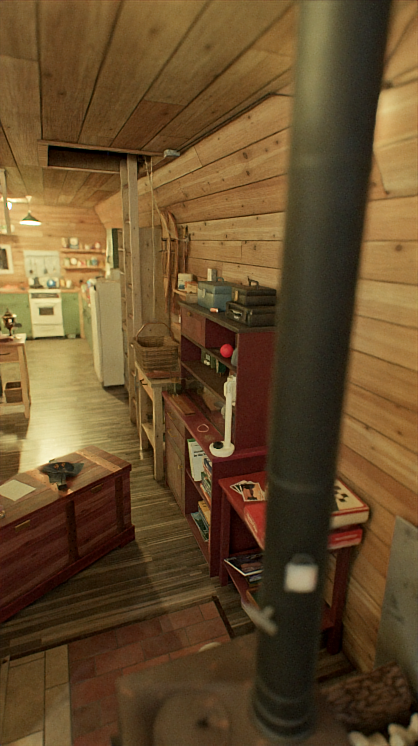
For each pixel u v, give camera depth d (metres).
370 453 1.684
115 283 5.094
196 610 2.167
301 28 0.693
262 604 1.021
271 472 0.918
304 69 0.696
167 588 2.313
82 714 1.697
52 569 2.242
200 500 2.819
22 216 7.734
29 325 7.696
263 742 1.062
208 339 2.522
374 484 1.679
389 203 1.492
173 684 1.190
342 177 0.708
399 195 1.442
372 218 1.573
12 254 7.843
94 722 1.670
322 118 0.691
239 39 1.277
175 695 1.163
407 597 1.510
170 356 3.364
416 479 1.477
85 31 1.255
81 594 2.266
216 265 3.060
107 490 2.433
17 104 1.952
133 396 4.303
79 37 1.293
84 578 2.371
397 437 1.544
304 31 0.687
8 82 1.683
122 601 2.226
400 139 1.320
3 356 4.212
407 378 1.476
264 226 2.344
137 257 3.587
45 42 1.334
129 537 2.635
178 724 1.096
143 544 2.640
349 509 1.658
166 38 1.283
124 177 3.723
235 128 2.117
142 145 2.693
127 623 2.092
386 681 1.417
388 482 1.605
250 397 2.157
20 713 1.699
